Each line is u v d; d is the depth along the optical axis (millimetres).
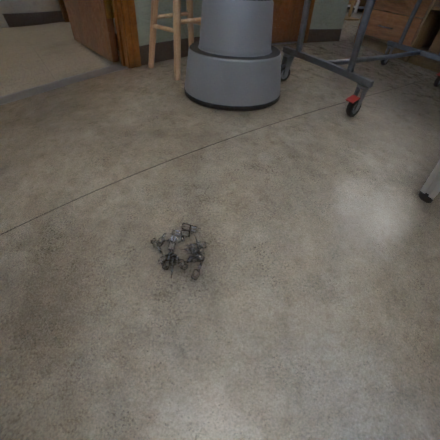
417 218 627
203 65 863
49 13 2305
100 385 364
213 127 857
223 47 828
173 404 355
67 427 321
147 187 658
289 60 1102
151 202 624
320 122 925
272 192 662
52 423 322
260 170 717
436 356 400
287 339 428
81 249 529
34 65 1373
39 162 722
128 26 1113
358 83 904
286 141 821
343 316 455
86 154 747
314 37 1843
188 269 512
